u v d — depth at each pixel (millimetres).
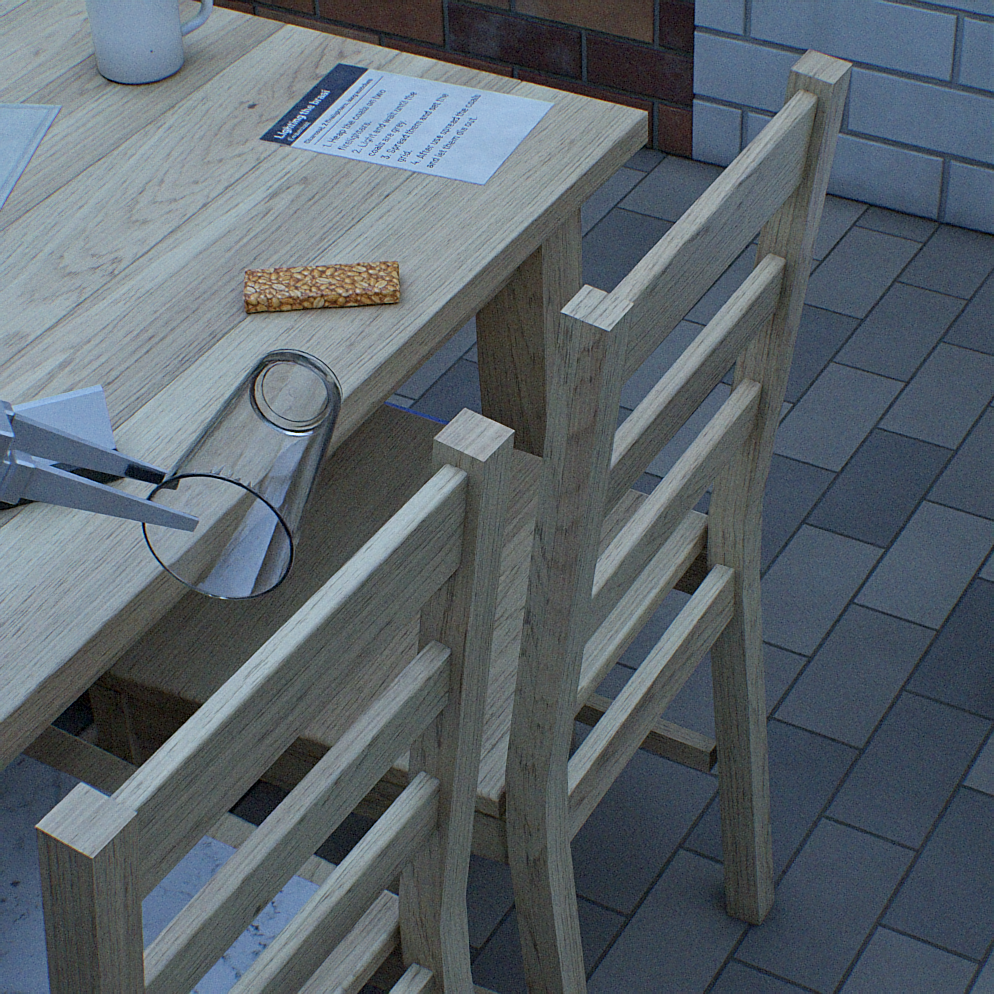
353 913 1468
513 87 2050
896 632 2550
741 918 2230
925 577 2621
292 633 1230
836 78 1668
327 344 1742
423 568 1335
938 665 2506
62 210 1909
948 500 2729
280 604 1926
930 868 2276
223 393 1697
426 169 1939
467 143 1971
